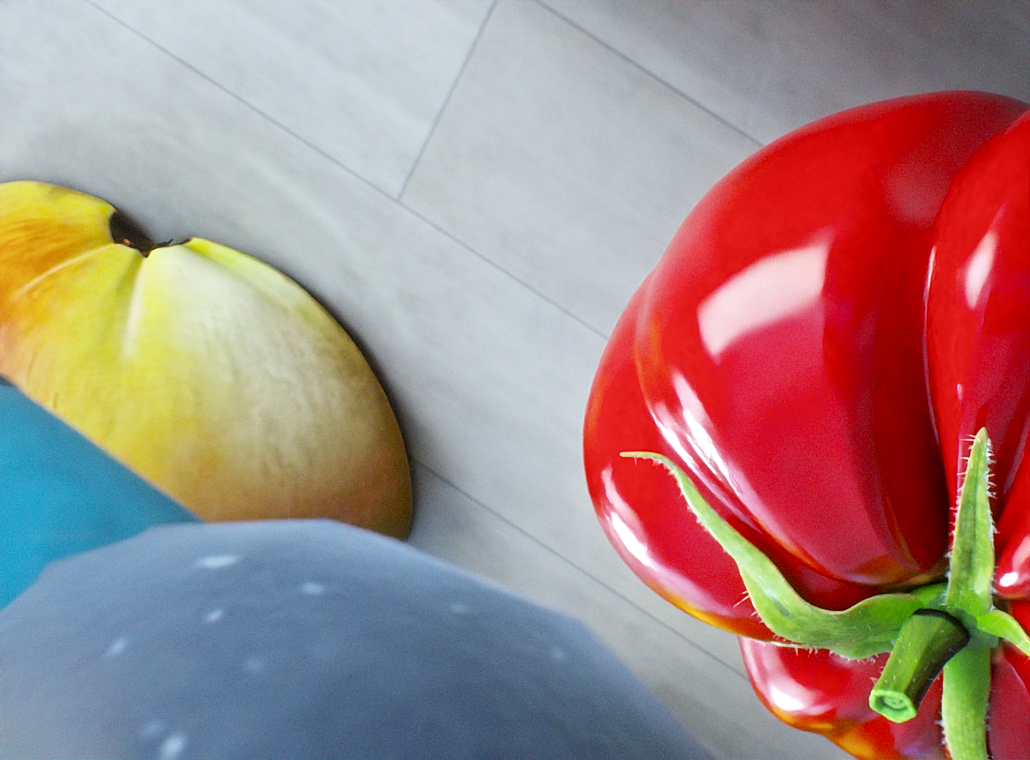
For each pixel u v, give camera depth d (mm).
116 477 52
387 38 330
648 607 372
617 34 313
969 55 293
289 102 344
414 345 361
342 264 357
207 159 357
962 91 269
